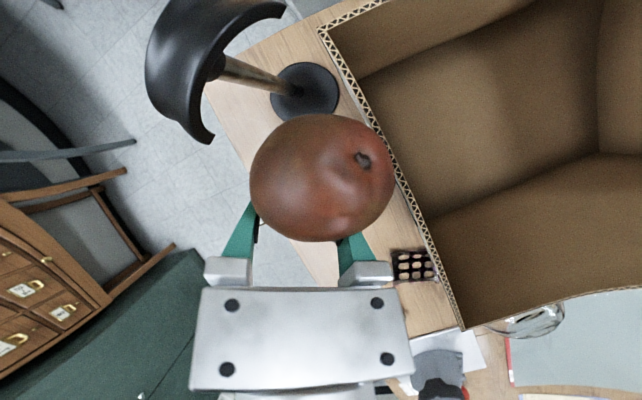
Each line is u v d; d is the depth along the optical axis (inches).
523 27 10.41
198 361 2.63
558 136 12.56
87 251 50.59
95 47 41.56
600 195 9.56
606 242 7.50
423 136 14.21
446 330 21.28
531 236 9.95
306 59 13.28
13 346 29.05
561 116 12.01
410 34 7.43
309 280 61.26
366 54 8.08
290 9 35.06
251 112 15.18
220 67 4.64
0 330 28.77
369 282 4.41
